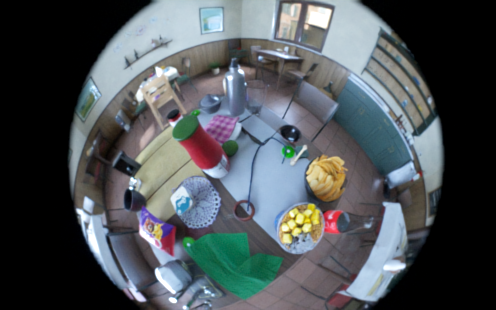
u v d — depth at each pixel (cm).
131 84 83.7
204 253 21.1
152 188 27.5
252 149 37.4
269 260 21.8
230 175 32.8
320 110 61.9
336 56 97.7
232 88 31.8
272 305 39.5
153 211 23.9
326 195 24.6
